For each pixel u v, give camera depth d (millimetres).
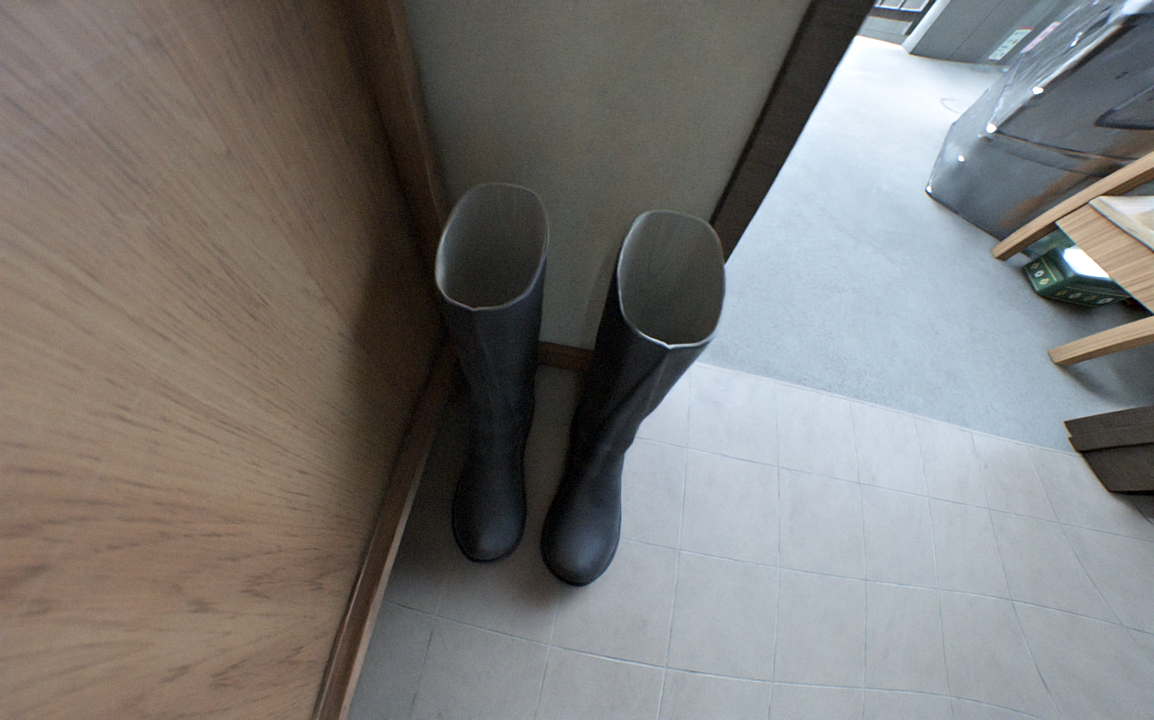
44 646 96
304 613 264
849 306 648
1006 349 615
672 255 283
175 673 148
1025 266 719
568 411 553
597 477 430
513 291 366
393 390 355
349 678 305
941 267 713
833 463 517
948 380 581
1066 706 367
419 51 225
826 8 147
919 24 1348
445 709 394
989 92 914
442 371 443
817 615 429
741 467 517
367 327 285
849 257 707
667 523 485
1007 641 396
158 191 111
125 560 122
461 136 282
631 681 407
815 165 857
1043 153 645
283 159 165
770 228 734
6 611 87
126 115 93
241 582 194
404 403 387
